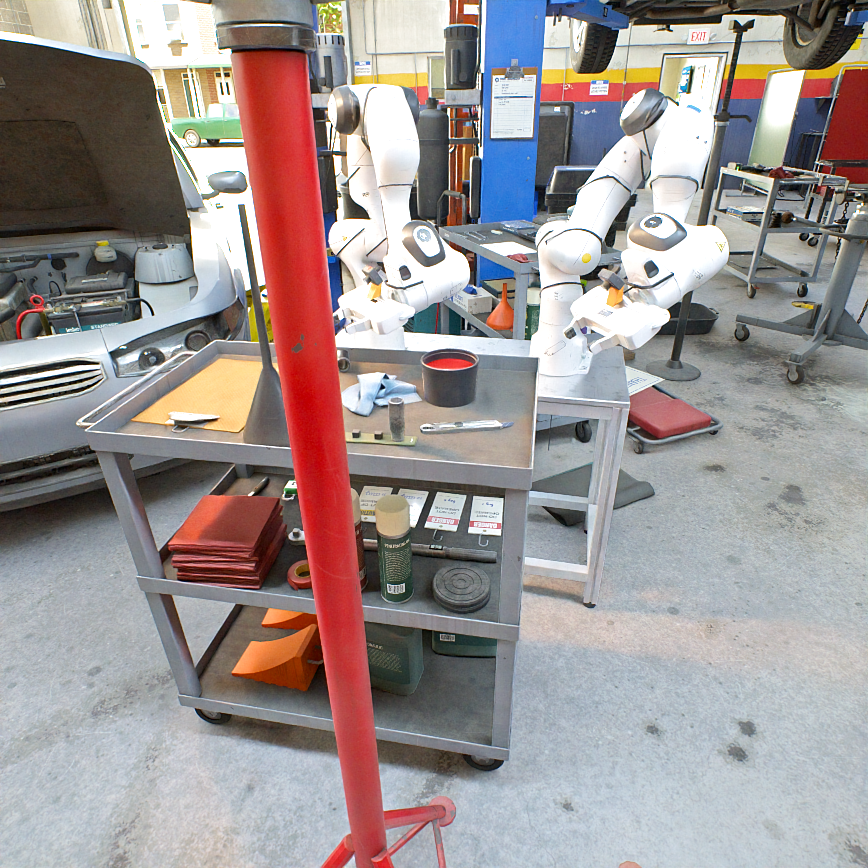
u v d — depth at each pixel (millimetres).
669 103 1260
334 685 634
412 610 1139
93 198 2517
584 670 1606
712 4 4198
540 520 2189
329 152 3454
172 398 1202
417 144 1281
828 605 1798
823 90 9432
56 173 2348
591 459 2559
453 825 1265
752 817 1268
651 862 1196
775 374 3322
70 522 2224
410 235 1227
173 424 1102
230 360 1380
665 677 1582
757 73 9484
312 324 436
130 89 2039
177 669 1322
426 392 1166
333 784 1346
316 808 1300
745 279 4579
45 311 2029
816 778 1339
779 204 8777
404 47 10213
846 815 1269
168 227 2767
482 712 1350
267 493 1494
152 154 2359
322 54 3177
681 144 1154
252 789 1338
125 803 1315
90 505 2318
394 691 1387
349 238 1575
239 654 1505
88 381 1851
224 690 1413
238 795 1327
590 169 6949
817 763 1369
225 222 8143
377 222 1527
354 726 665
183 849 1231
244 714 1352
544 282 1545
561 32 9700
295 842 1240
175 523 2208
